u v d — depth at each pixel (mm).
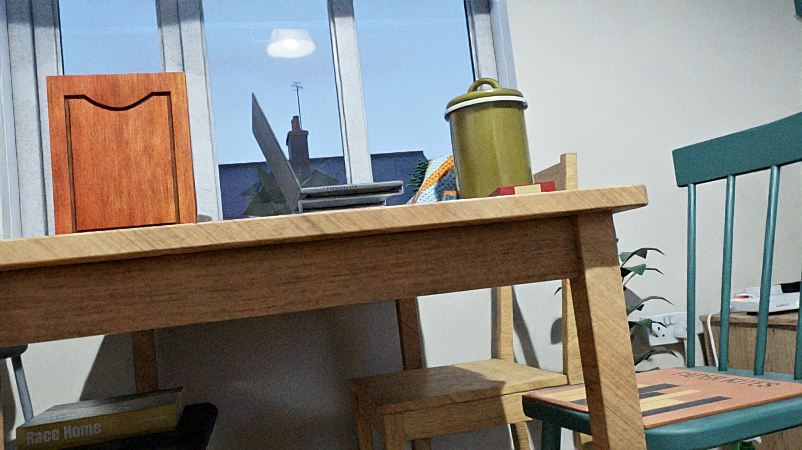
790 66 2191
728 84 2133
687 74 2105
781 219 2119
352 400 1773
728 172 1254
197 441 1160
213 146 1915
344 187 1410
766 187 2121
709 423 836
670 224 2034
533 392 1173
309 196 1427
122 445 1136
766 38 2183
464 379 1407
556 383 1313
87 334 630
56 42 1864
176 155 788
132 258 647
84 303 633
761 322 1122
